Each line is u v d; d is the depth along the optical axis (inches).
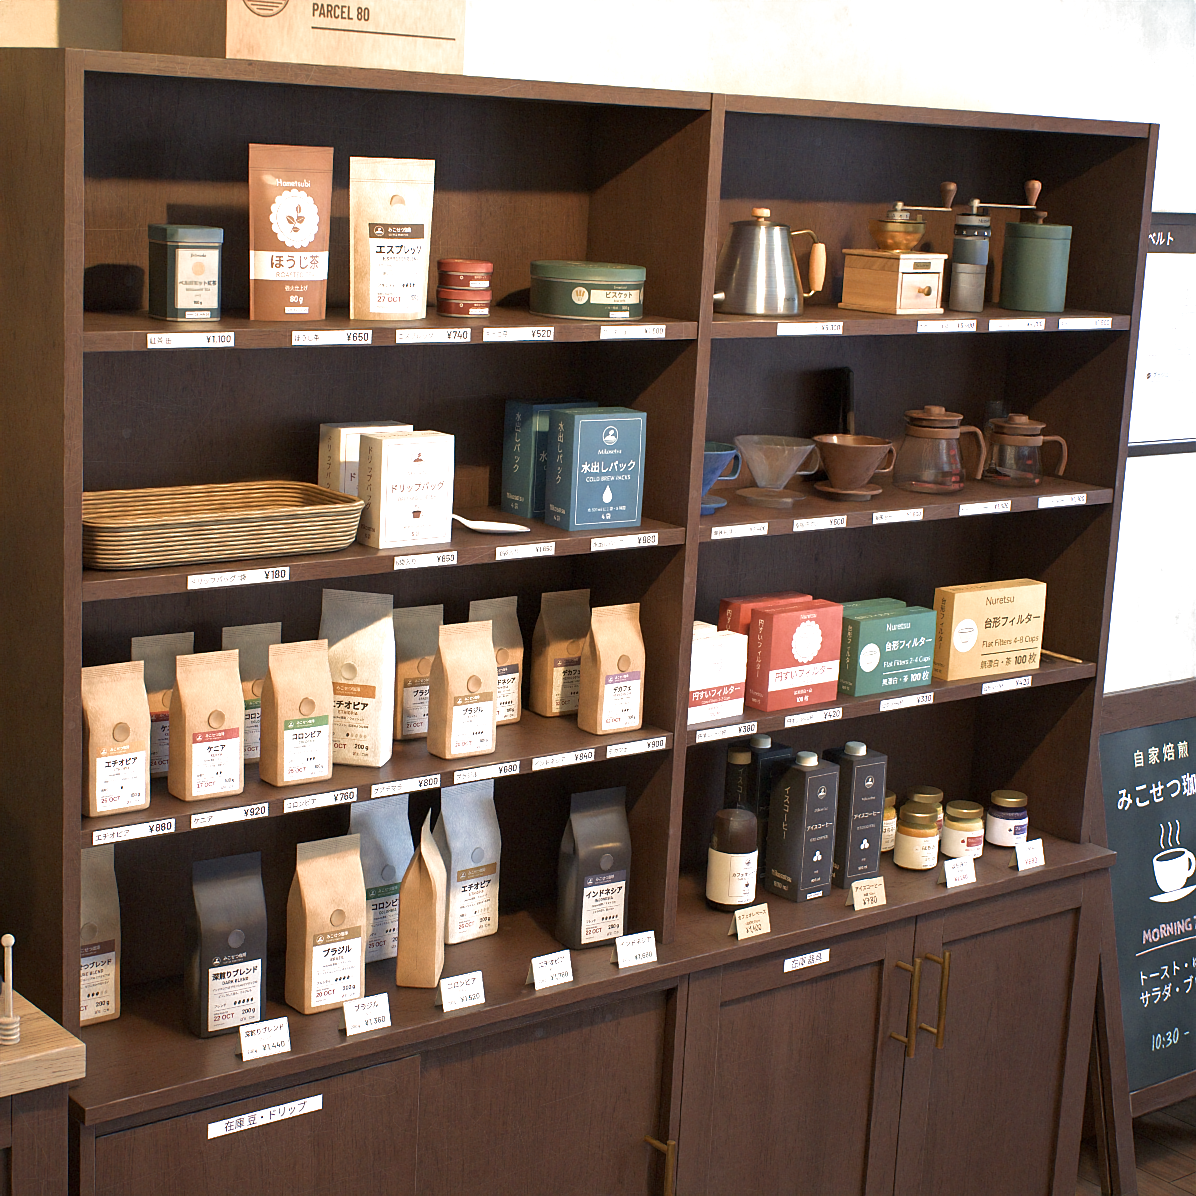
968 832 136.60
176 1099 99.87
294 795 103.63
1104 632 139.13
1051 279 133.43
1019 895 135.95
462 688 110.21
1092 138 136.14
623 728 117.36
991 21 136.75
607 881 118.87
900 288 125.44
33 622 96.79
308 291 102.53
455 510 117.29
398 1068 108.32
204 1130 101.90
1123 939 154.30
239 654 107.46
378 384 113.41
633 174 116.49
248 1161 103.77
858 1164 131.72
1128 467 153.46
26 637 97.50
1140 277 134.74
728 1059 123.02
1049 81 141.04
